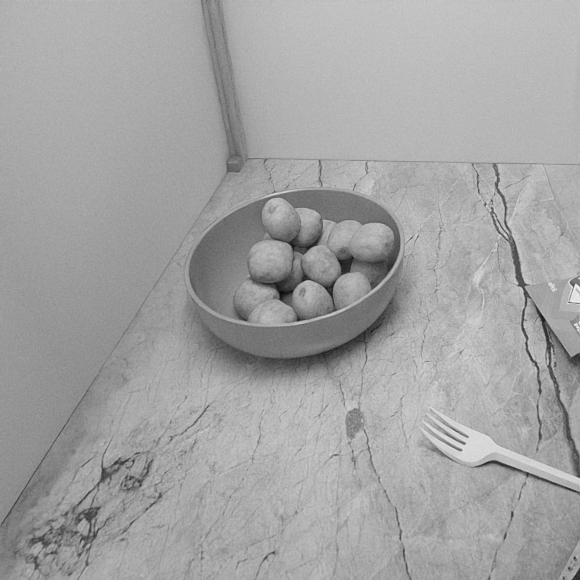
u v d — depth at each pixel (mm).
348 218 938
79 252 741
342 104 1101
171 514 639
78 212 739
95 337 772
